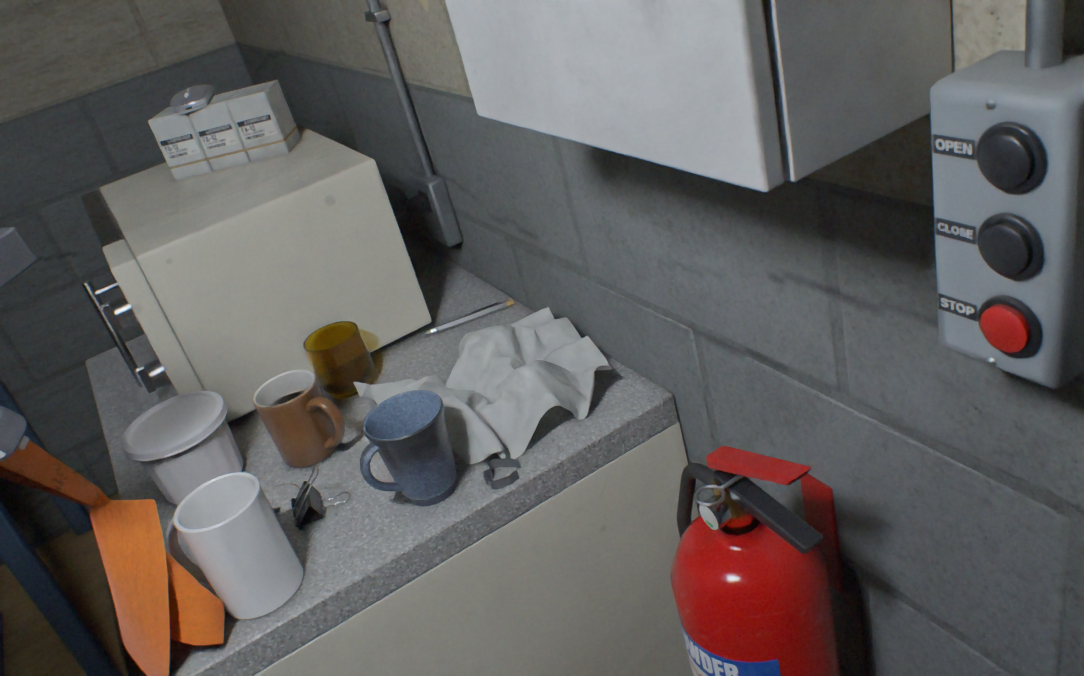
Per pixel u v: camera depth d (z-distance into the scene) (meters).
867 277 0.676
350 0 1.389
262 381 1.218
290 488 1.066
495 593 0.999
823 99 0.488
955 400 0.655
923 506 0.742
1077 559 0.626
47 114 2.110
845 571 0.895
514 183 1.166
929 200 0.596
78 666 1.961
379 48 1.374
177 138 1.331
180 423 1.076
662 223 0.896
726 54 0.467
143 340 1.572
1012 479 0.645
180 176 1.362
